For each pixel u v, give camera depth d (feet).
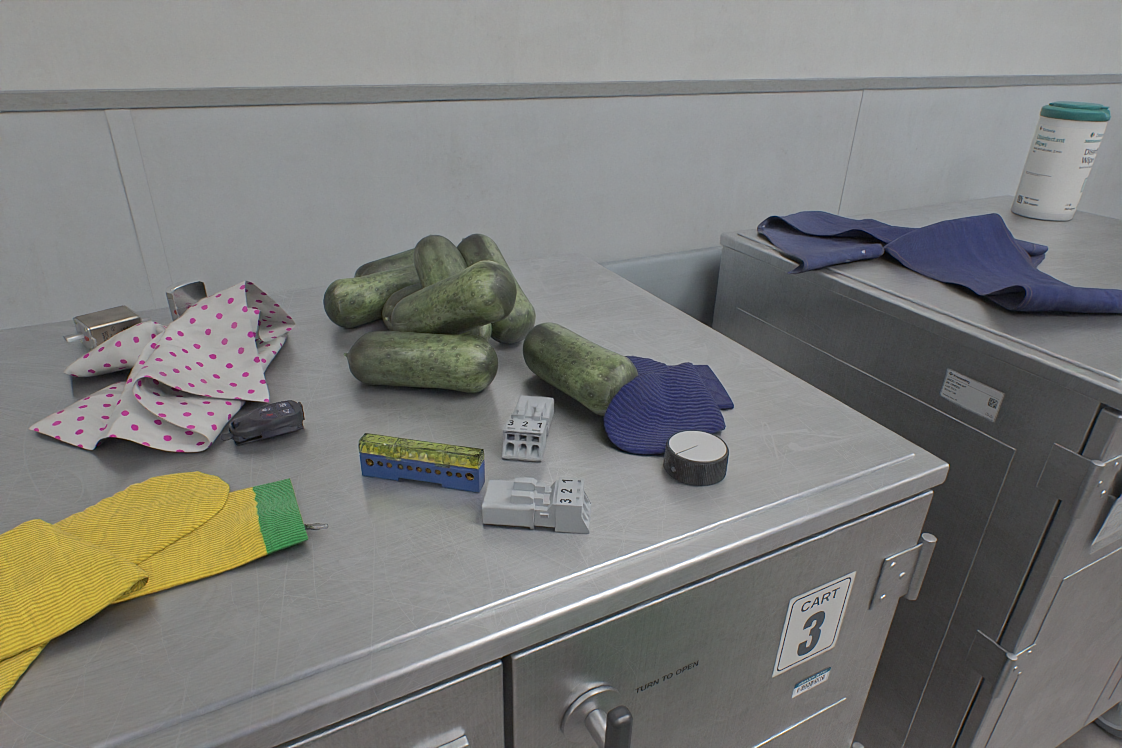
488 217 3.491
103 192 2.699
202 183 2.844
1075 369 2.489
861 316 3.248
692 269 4.168
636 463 1.867
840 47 4.088
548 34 3.255
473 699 1.411
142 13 2.533
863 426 2.070
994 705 3.066
